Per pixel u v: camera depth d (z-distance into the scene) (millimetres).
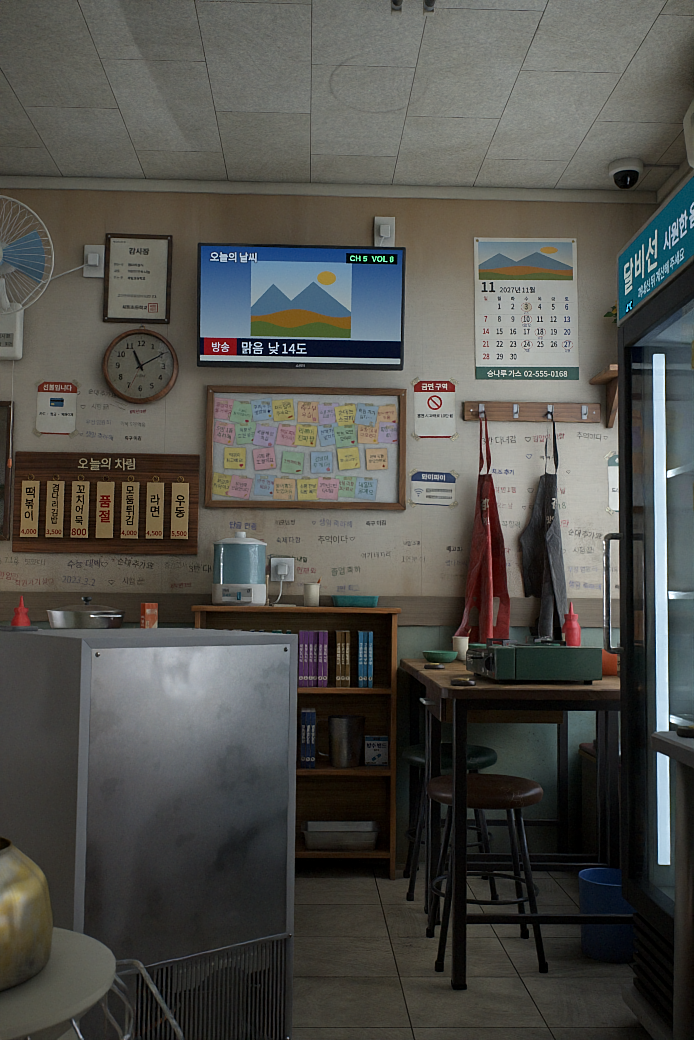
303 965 2618
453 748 2519
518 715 2631
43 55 2913
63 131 3389
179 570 3681
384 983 2503
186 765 1962
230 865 2012
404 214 3800
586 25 2728
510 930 2915
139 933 1884
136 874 1887
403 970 2591
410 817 3555
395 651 3470
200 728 1985
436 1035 2208
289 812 2106
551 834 3656
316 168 3658
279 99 3154
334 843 3443
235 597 3458
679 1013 1618
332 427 3723
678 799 1641
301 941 2801
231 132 3382
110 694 1872
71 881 1821
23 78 3044
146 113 3256
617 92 3085
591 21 2709
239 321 3615
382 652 3662
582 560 3729
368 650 3488
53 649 1935
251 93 3118
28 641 2031
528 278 3795
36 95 3147
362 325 3629
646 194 3819
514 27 2742
